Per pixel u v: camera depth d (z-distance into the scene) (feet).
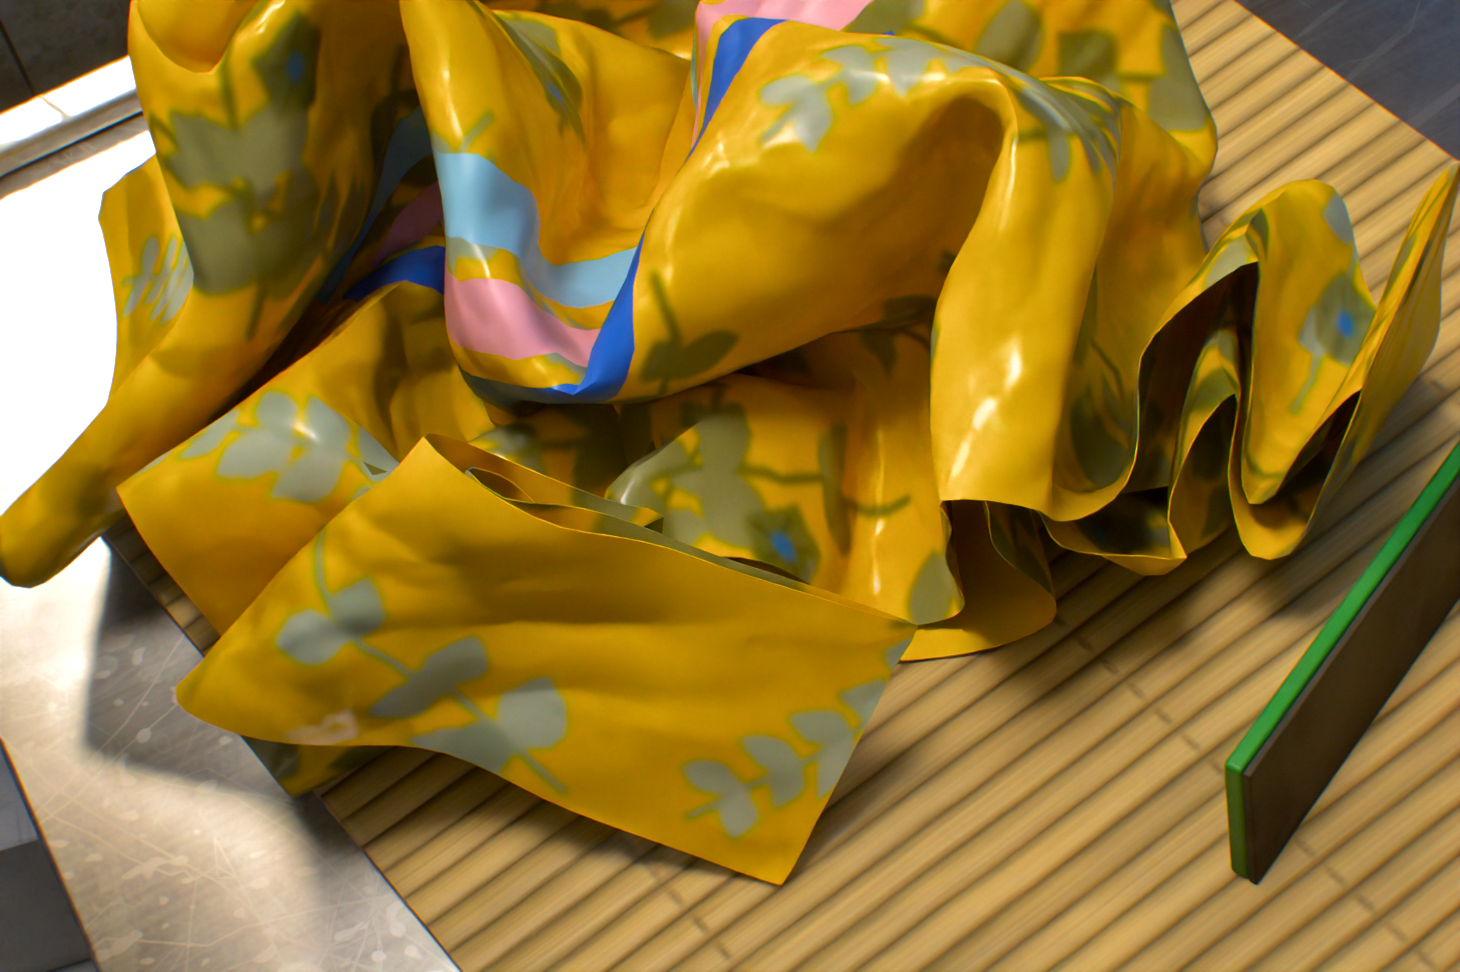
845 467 1.739
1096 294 1.730
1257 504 1.663
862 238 1.604
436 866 1.680
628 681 1.573
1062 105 1.590
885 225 1.605
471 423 1.804
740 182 1.570
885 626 1.565
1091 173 1.550
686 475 1.650
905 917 1.617
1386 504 1.727
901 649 1.575
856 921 1.620
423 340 1.767
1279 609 1.696
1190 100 1.801
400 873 1.681
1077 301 1.534
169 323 1.864
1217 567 1.719
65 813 1.755
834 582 1.708
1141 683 1.681
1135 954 1.583
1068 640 1.705
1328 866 1.596
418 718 1.603
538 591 1.541
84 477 1.710
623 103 1.888
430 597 1.533
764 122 1.565
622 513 1.605
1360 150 1.888
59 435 1.929
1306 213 1.723
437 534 1.514
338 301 1.783
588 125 1.836
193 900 1.707
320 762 1.690
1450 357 1.782
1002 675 1.698
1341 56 1.955
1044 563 1.660
